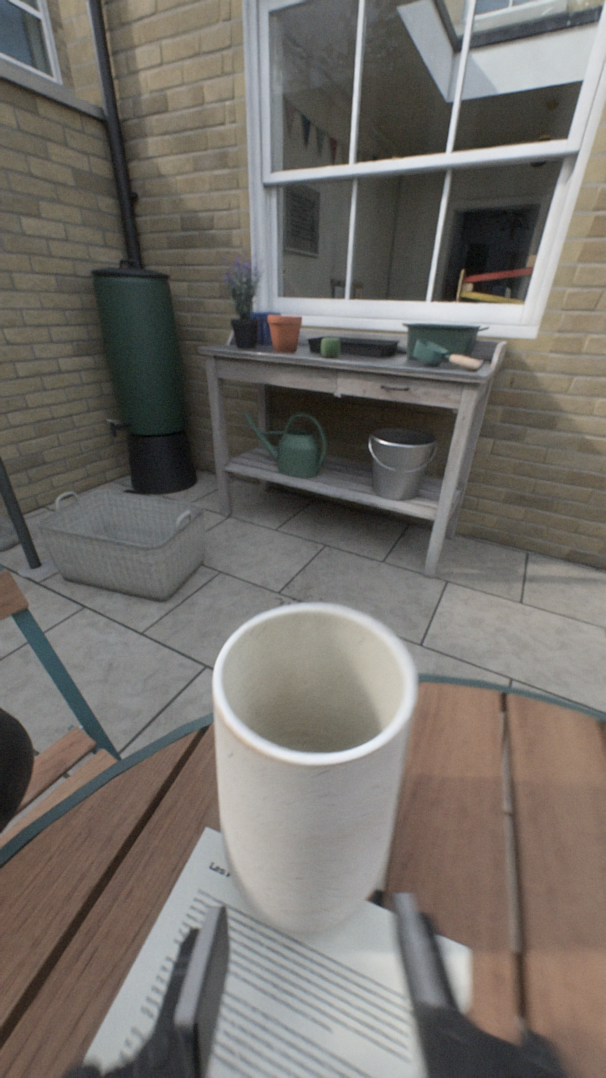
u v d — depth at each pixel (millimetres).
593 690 1317
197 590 1705
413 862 275
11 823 939
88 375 2348
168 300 2131
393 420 2088
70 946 235
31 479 2223
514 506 1995
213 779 318
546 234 1593
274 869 193
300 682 263
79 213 2086
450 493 1610
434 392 1477
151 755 333
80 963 229
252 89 1781
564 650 1467
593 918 253
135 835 292
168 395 2283
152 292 2032
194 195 2062
